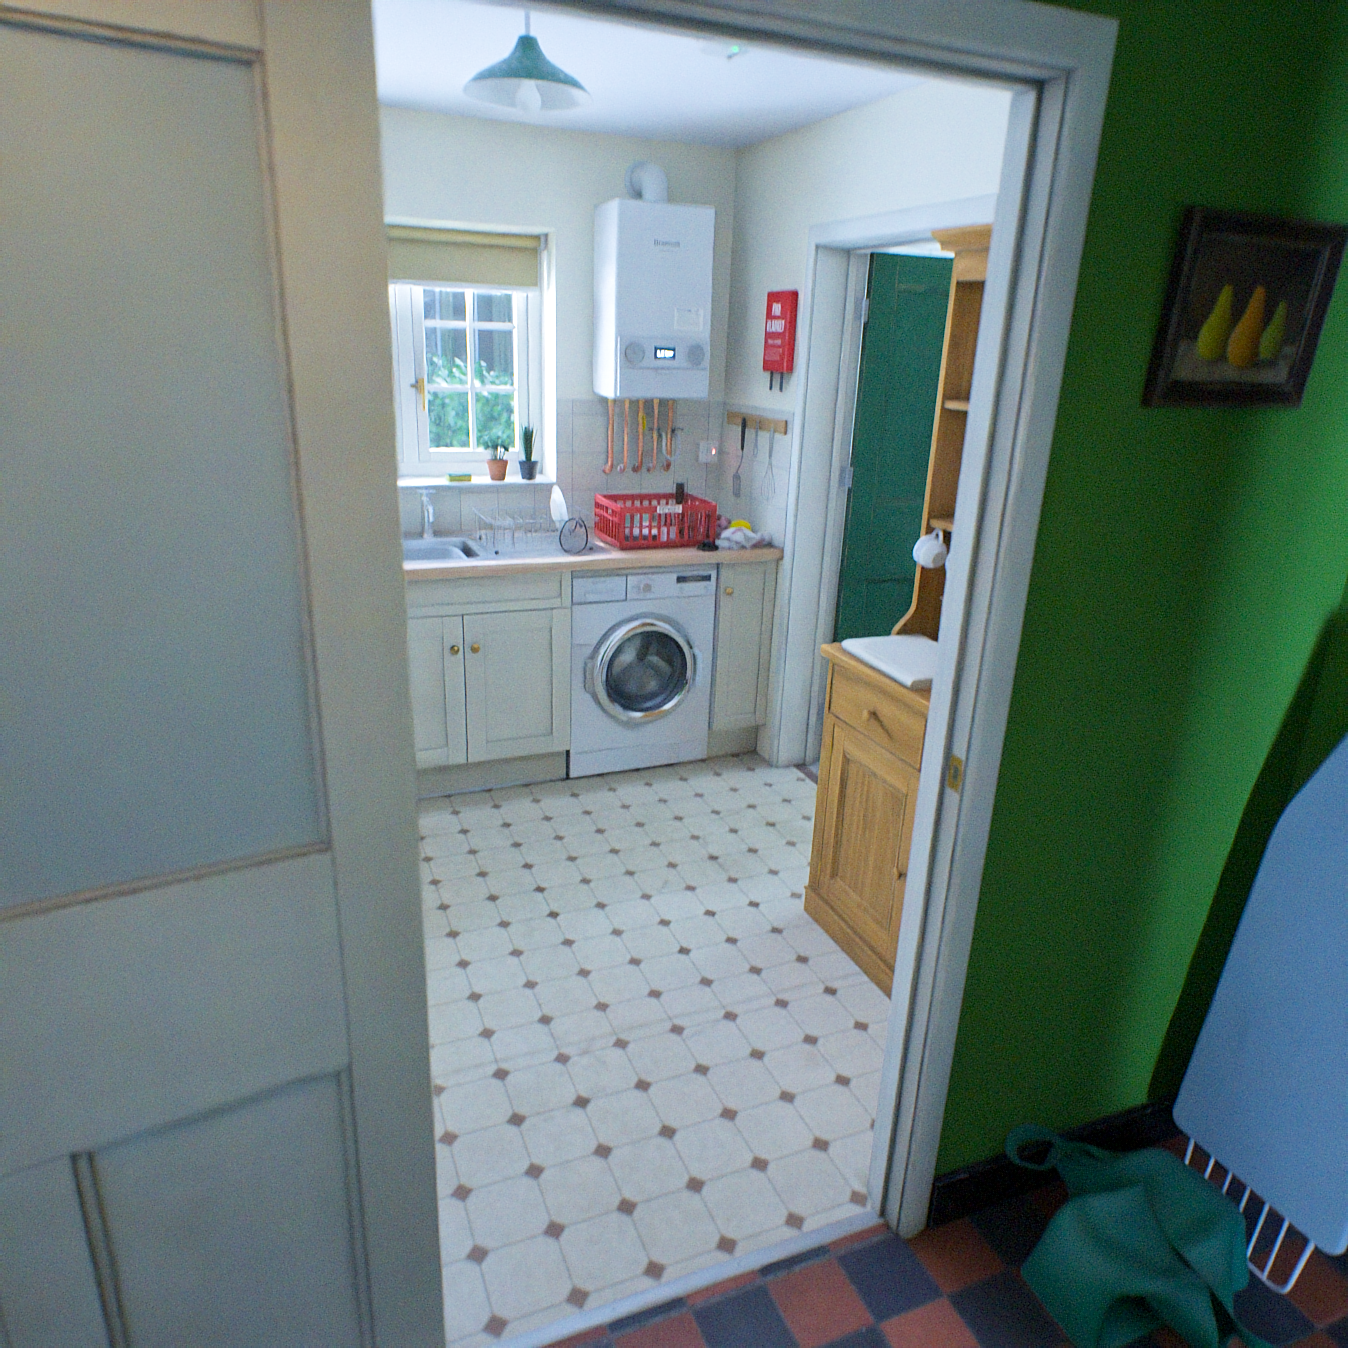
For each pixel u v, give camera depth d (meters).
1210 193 1.425
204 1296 1.215
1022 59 1.236
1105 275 1.398
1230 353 1.520
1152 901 1.911
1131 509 1.561
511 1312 1.742
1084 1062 1.993
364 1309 1.345
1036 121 1.323
